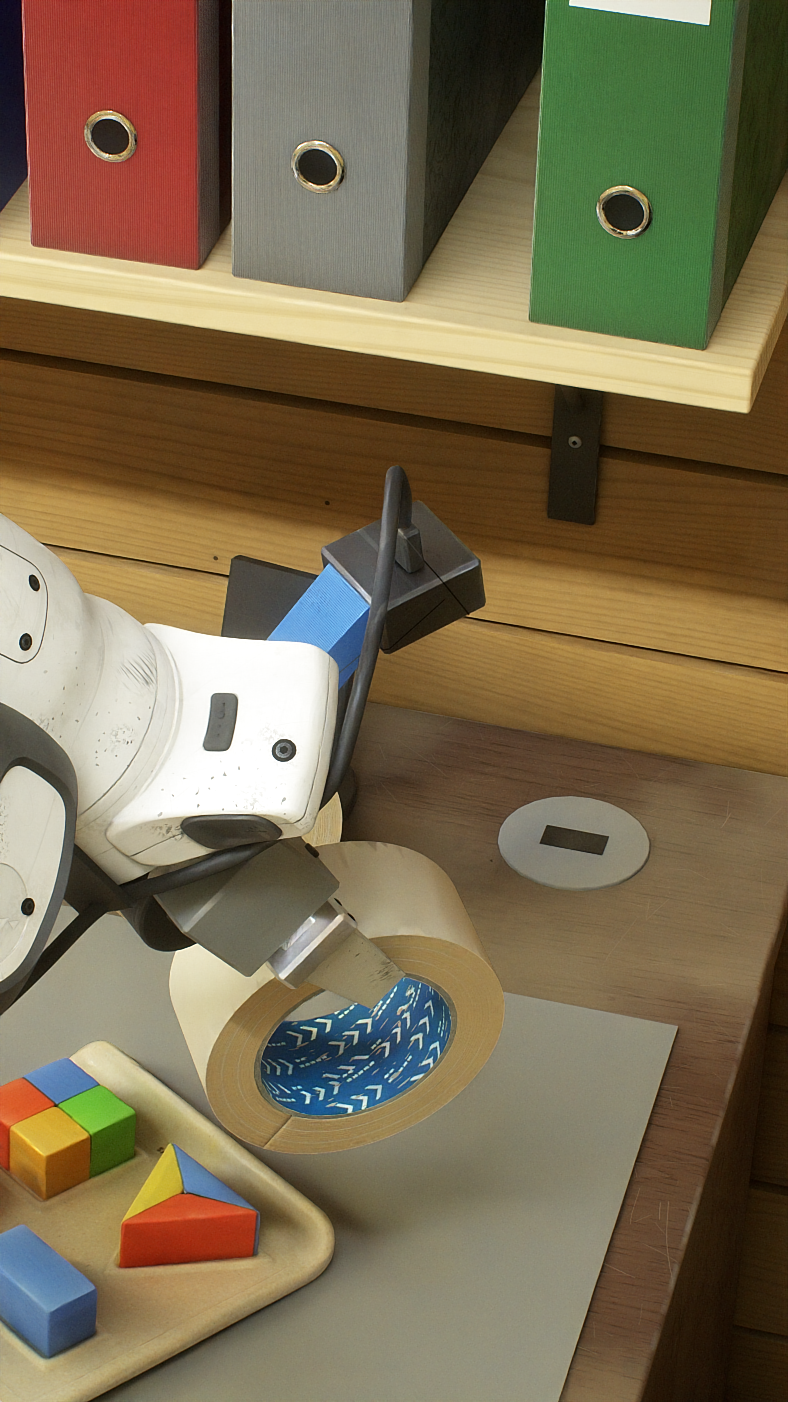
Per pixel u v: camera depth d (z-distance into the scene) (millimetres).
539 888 1673
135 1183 1476
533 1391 1396
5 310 1731
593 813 1721
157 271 1382
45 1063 1554
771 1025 1858
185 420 1738
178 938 1210
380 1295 1439
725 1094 1552
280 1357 1408
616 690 1759
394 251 1352
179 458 1752
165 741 1130
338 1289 1441
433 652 1776
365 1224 1474
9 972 1060
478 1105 1539
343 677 1194
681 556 1704
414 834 1706
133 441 1754
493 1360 1410
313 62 1316
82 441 1762
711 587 1709
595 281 1336
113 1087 1525
